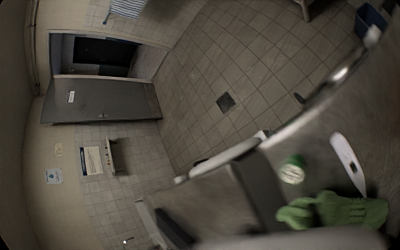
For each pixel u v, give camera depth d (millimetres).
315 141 113
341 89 86
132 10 927
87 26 966
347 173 76
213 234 228
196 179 260
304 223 74
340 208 55
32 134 823
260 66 1044
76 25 851
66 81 1306
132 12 951
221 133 1395
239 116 1235
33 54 592
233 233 190
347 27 380
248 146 483
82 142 1405
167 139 2186
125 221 1181
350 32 376
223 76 1342
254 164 248
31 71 710
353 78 71
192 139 1729
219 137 1415
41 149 877
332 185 89
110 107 1683
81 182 1117
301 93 813
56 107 1076
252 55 1086
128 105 1908
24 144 656
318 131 110
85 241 668
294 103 861
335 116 94
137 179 1657
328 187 93
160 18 1425
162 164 2052
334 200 63
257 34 1015
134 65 3566
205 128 1557
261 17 946
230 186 200
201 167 515
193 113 1697
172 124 2054
